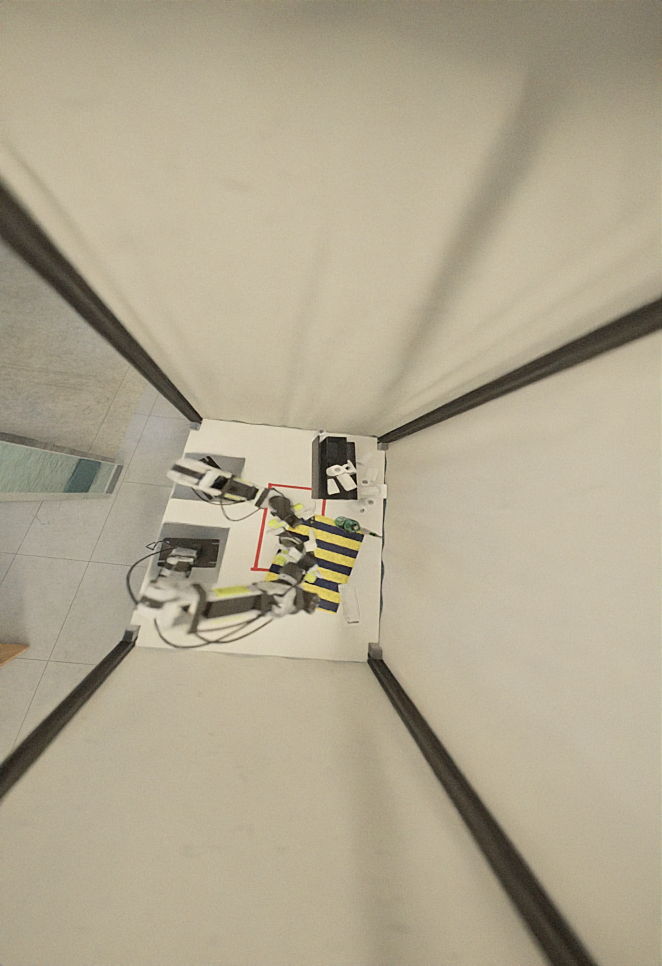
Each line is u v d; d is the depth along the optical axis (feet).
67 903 1.019
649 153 0.649
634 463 1.099
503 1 0.479
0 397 5.829
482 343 1.425
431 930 1.050
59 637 4.494
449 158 0.698
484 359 1.583
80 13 0.534
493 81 0.567
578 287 1.029
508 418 1.738
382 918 1.060
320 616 2.848
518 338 1.369
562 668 1.211
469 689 1.679
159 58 0.579
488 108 0.604
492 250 0.935
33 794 1.365
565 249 0.894
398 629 2.543
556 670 1.235
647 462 1.062
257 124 0.667
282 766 1.610
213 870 1.159
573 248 0.890
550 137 0.643
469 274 1.038
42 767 1.488
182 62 0.580
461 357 1.573
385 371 1.848
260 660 2.635
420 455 2.733
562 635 1.241
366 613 2.892
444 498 2.240
